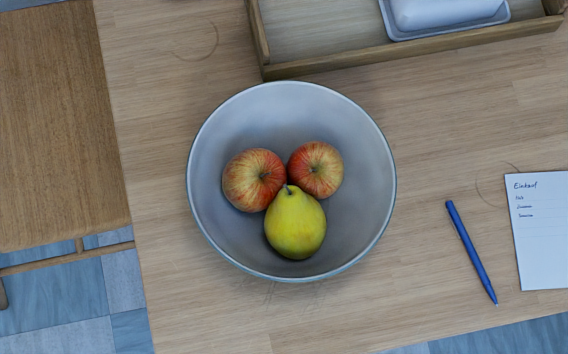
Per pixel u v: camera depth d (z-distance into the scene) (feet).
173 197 3.667
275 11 3.914
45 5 4.925
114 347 5.867
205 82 3.820
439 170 3.768
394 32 3.891
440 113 3.843
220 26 3.899
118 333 5.895
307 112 3.616
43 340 5.853
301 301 3.575
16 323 5.876
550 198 3.748
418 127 3.818
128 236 6.085
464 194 3.744
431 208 3.718
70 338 5.867
